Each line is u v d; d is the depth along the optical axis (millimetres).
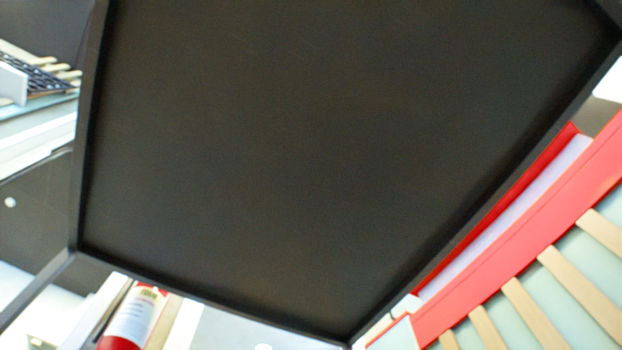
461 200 797
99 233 874
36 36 2047
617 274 613
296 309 1036
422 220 832
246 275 951
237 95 661
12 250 3233
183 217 836
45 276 750
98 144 723
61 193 2789
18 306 651
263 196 796
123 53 613
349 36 597
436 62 618
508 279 869
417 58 615
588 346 602
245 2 566
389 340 1258
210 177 769
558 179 853
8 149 1295
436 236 862
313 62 624
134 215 836
